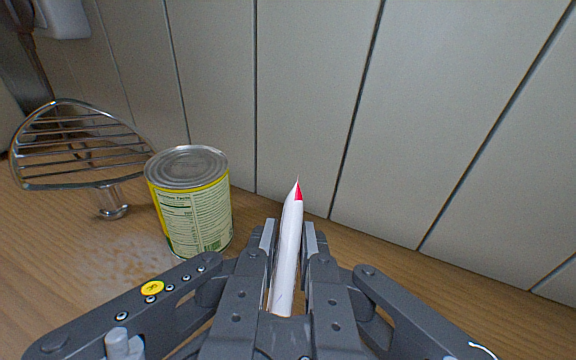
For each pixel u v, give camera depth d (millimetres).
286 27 216
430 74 191
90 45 331
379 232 293
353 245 288
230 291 75
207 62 269
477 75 179
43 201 308
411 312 79
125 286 226
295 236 128
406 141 225
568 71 159
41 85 437
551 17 150
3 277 225
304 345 66
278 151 292
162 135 368
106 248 259
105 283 228
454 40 174
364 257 275
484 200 223
